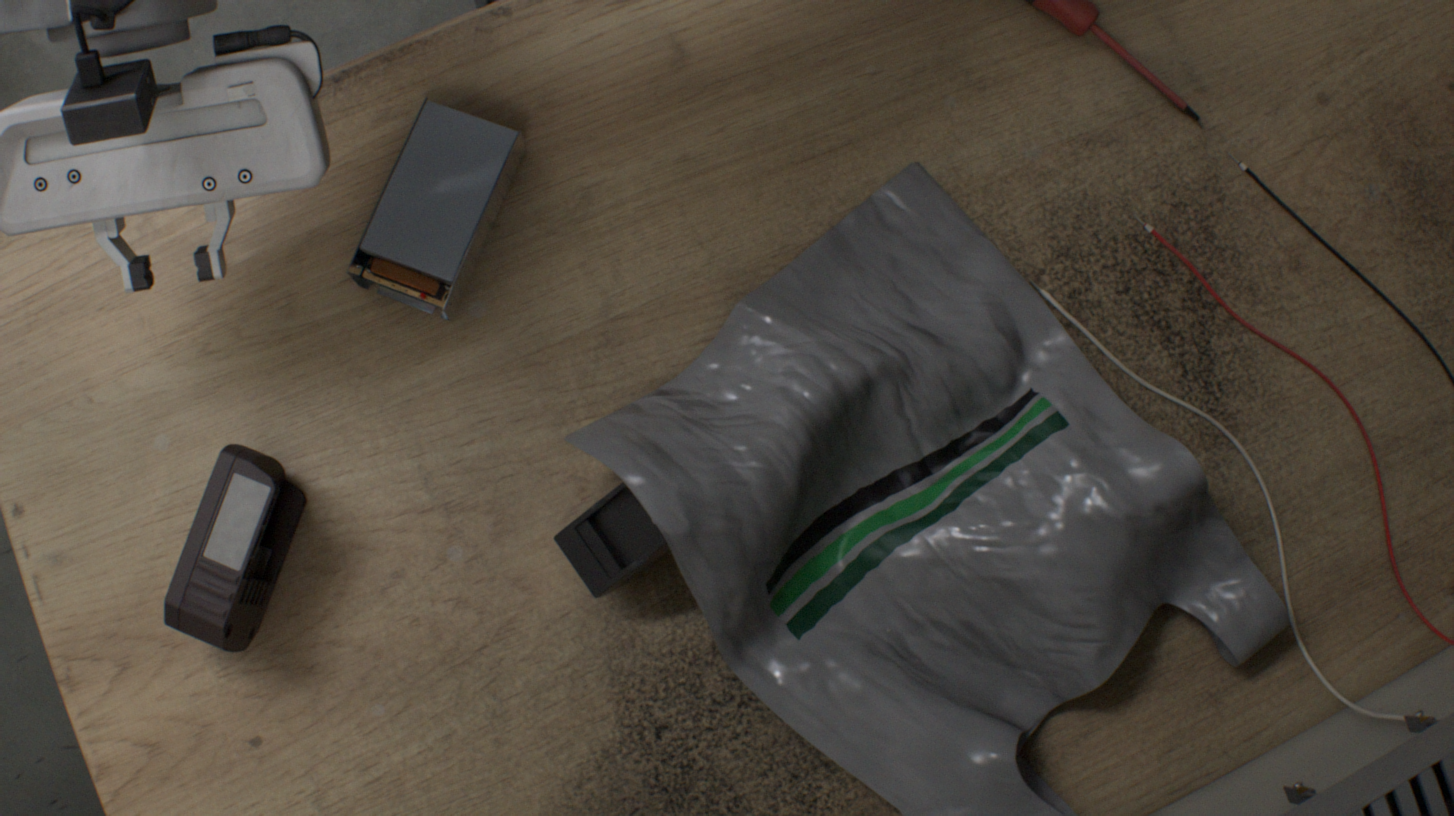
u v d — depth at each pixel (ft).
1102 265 2.895
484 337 2.822
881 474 2.789
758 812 2.676
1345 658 2.767
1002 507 2.642
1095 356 2.859
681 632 2.734
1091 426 2.666
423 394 2.798
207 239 2.838
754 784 2.686
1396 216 2.946
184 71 5.924
